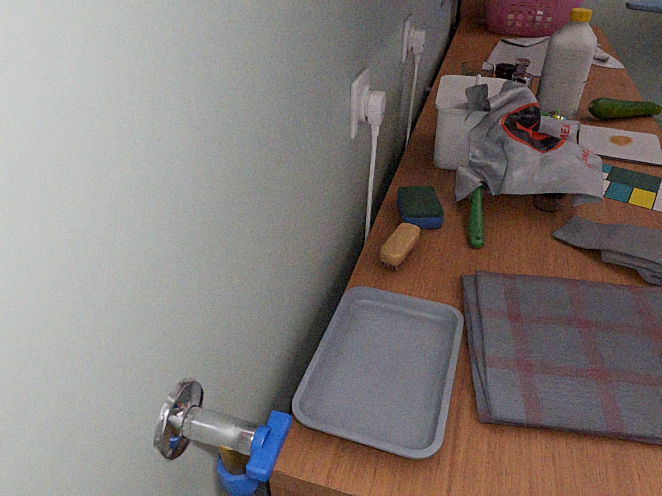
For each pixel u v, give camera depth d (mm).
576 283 700
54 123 207
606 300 672
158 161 282
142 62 254
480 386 567
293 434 527
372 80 789
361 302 689
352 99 671
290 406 654
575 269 757
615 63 1628
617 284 698
